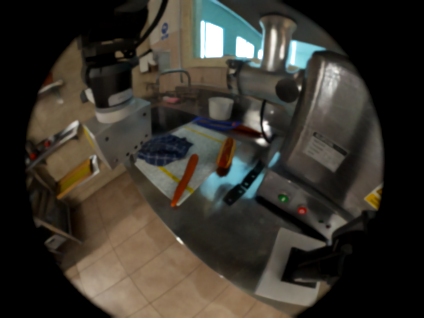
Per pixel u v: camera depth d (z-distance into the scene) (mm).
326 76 71
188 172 311
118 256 700
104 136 119
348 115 71
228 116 613
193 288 589
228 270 161
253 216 246
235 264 170
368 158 62
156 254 793
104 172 1238
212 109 591
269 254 175
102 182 1258
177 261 766
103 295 360
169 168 352
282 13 67
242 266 165
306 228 200
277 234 206
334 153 108
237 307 439
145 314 346
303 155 154
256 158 394
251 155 405
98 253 656
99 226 876
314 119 115
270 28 107
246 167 363
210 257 183
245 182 316
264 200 275
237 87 232
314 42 109
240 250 191
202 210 262
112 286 461
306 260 105
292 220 224
